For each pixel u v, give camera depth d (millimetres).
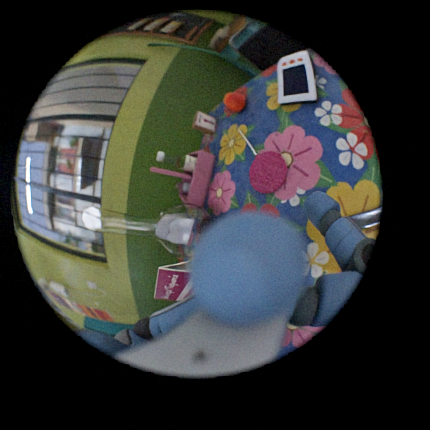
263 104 176
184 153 573
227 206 261
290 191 129
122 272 582
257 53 189
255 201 189
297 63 55
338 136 57
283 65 80
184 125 535
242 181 228
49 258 305
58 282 328
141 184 530
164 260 677
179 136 542
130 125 439
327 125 68
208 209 343
